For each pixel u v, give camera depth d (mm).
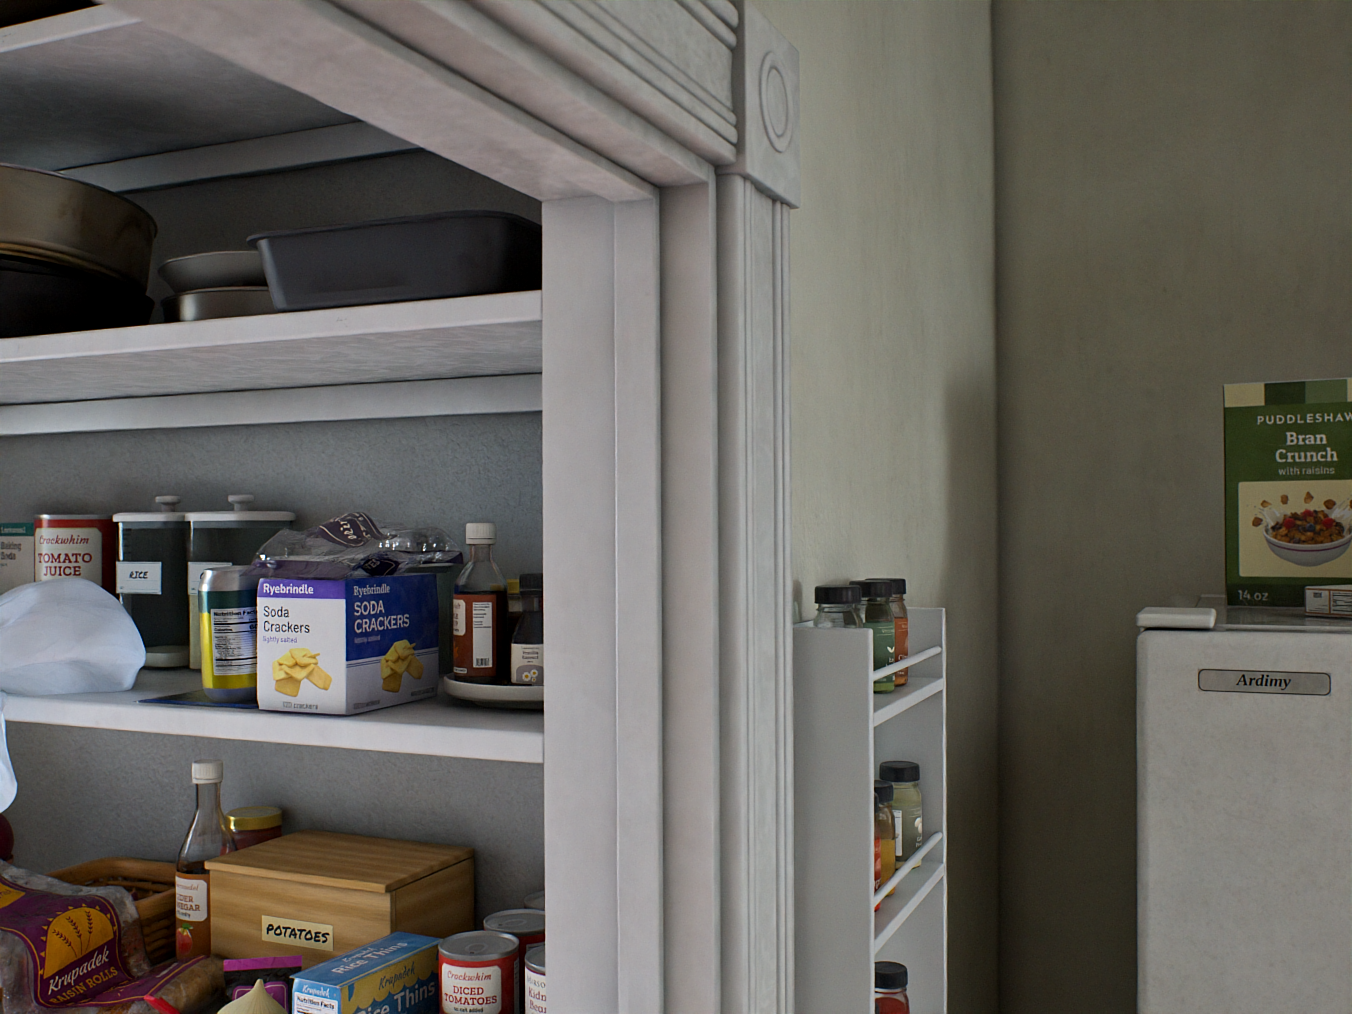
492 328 1085
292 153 1531
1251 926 1286
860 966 1085
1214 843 1301
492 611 1198
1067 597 2068
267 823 1499
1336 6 1921
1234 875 1293
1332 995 1257
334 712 1133
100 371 1359
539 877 1415
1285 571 1618
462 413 1437
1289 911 1273
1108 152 2049
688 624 984
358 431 1514
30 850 1718
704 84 933
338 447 1525
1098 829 2046
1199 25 1997
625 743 992
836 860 1094
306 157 1523
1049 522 2080
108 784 1664
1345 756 1255
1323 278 1926
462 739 1064
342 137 1503
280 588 1156
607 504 1011
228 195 1594
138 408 1622
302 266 1121
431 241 1071
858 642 1088
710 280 981
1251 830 1288
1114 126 2045
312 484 1539
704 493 980
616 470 997
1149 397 2022
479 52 707
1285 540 1619
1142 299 2027
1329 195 1924
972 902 1894
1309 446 1605
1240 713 1293
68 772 1691
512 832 1429
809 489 1200
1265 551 1630
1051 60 2084
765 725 1041
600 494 1014
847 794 1091
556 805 1027
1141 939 1330
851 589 1122
